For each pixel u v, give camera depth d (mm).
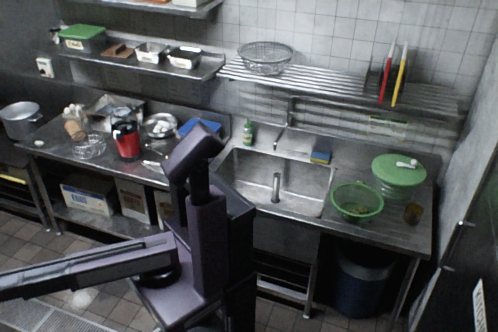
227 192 1414
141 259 1397
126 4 2008
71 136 2407
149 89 2642
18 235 2960
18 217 3112
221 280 1434
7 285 1310
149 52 2357
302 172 2407
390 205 2054
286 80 2022
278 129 2411
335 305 2465
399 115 2096
